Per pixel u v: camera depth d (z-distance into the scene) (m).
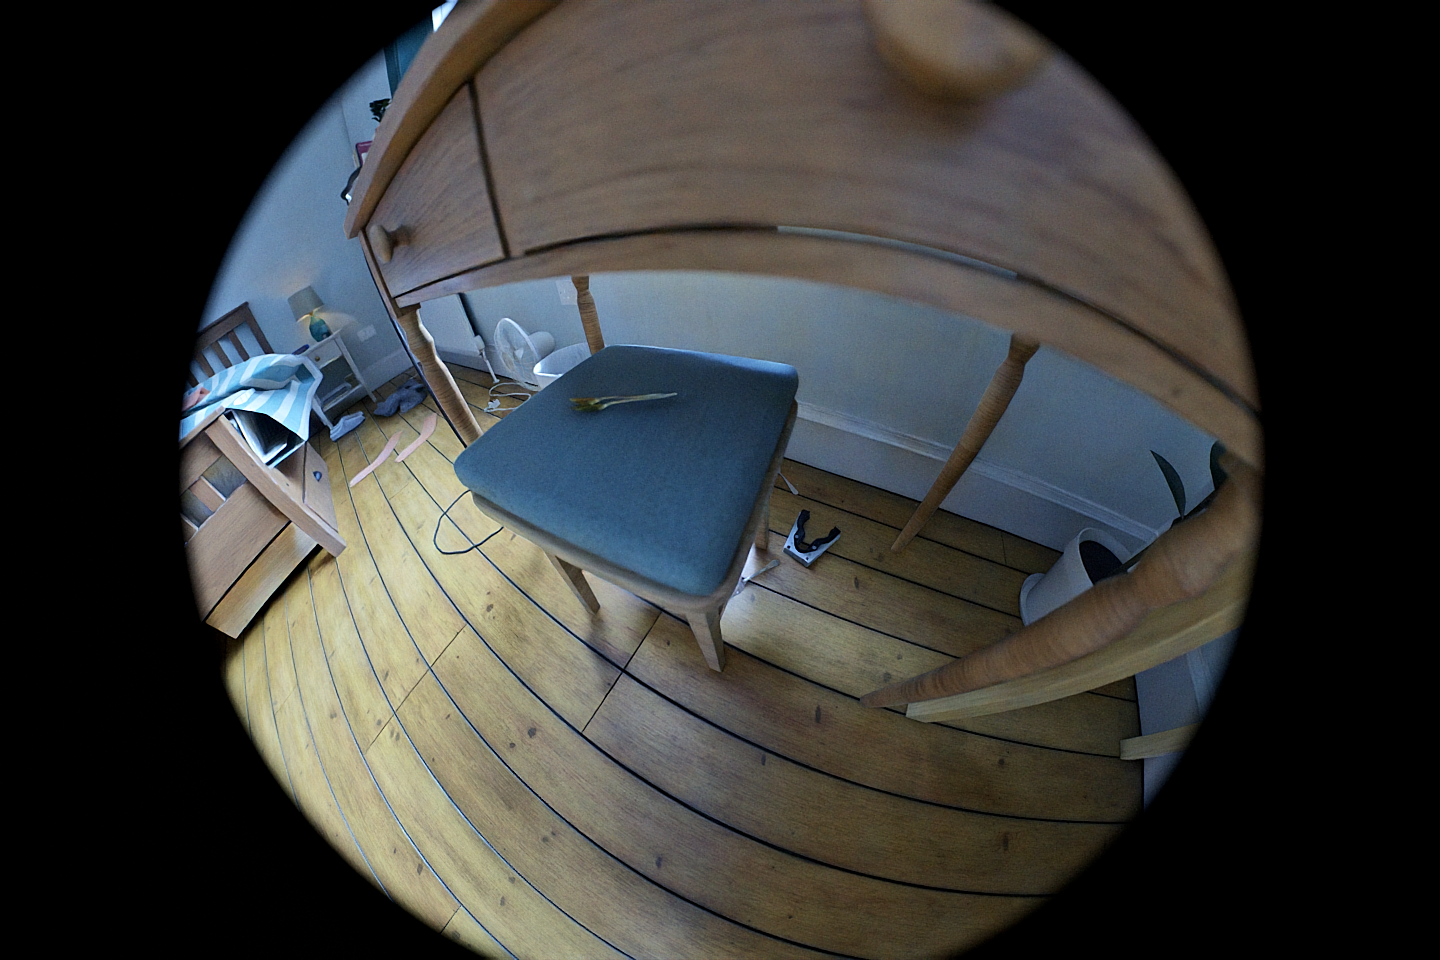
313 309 0.919
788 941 0.158
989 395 0.353
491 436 0.286
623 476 0.238
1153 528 0.397
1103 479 0.448
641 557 0.195
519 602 0.581
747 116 0.057
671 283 0.712
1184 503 0.208
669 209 0.086
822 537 0.706
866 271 0.078
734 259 0.094
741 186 0.073
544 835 0.267
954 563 0.627
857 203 0.063
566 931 0.149
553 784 0.334
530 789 0.322
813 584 0.620
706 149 0.068
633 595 0.608
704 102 0.057
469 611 0.552
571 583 0.468
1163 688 0.215
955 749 0.348
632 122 0.067
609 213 0.095
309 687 0.307
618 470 0.243
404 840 0.179
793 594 0.606
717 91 0.053
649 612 0.582
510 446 0.272
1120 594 0.092
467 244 0.137
